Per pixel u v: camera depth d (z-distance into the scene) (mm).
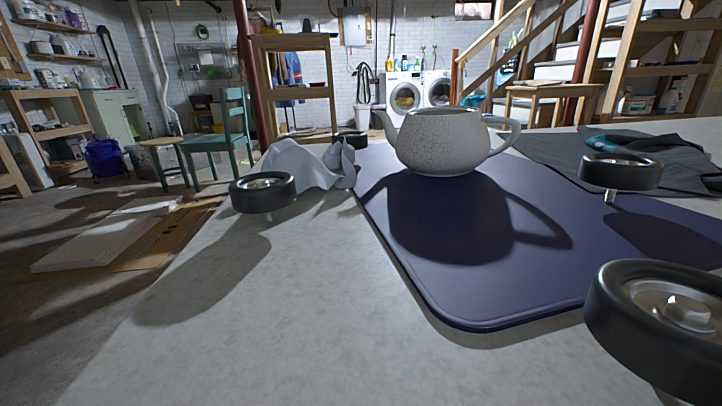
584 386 125
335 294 185
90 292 1338
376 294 183
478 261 205
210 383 133
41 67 3383
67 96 3220
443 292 177
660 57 2840
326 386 129
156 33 4985
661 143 443
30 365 990
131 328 166
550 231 239
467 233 242
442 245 226
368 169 427
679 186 315
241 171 3130
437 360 139
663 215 257
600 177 262
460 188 339
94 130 3595
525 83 2504
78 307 1248
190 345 153
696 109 2621
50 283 1414
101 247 1597
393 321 162
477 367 135
